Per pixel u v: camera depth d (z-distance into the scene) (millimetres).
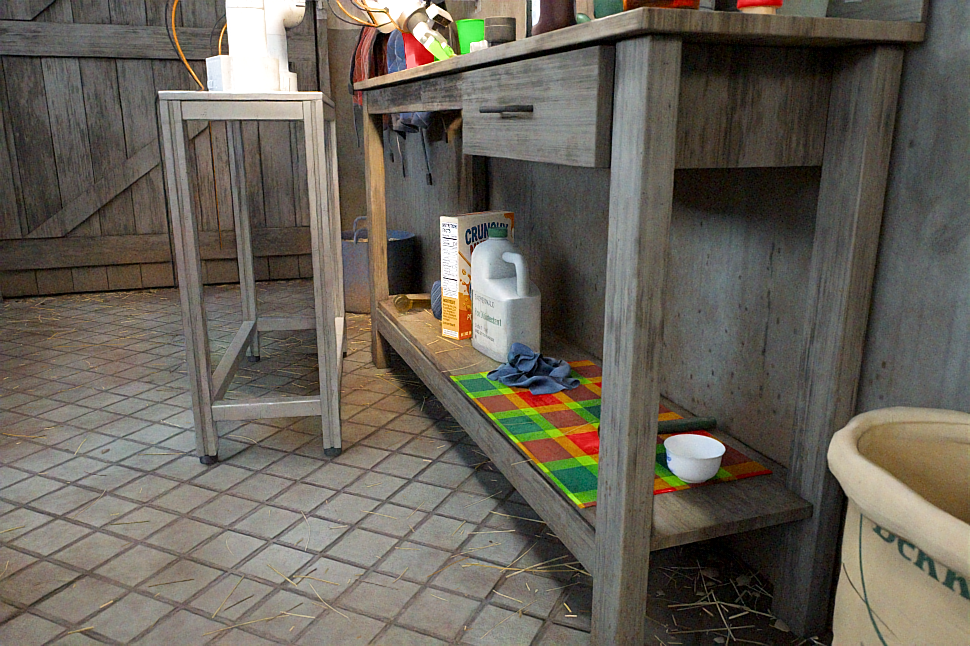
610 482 977
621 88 866
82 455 1763
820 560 1099
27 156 3201
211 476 1658
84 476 1658
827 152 999
